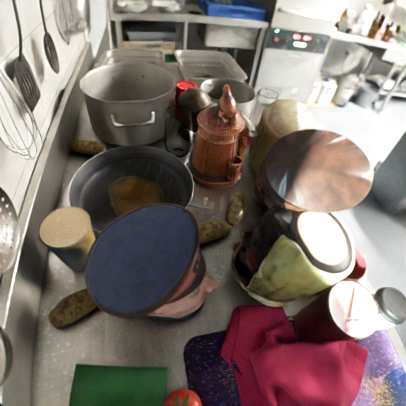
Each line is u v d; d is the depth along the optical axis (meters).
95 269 0.341
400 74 2.681
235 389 0.367
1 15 0.343
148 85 0.823
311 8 1.932
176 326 0.424
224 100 0.532
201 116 0.569
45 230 0.386
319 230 0.355
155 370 0.371
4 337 0.212
